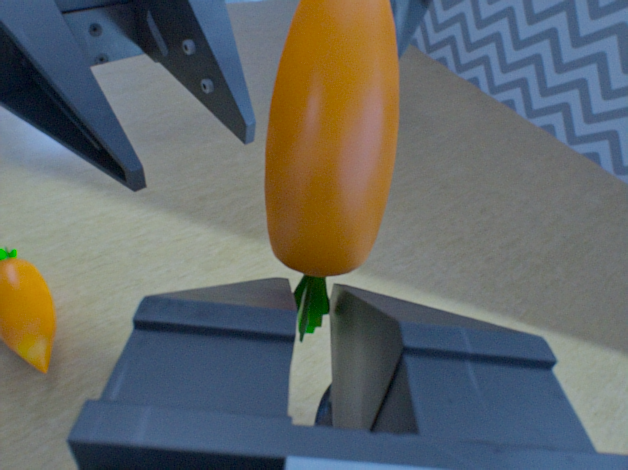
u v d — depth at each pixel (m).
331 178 0.114
